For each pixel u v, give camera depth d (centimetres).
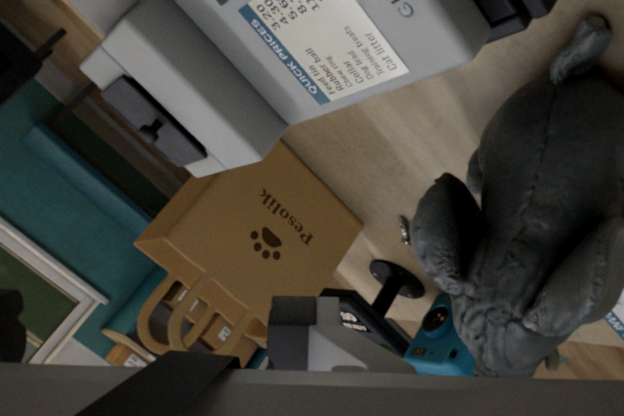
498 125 46.9
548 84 45.0
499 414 7.1
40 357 301.3
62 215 302.9
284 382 7.6
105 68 51.7
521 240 42.7
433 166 67.5
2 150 289.2
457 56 34.8
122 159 322.1
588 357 244.4
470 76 53.9
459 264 44.7
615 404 7.4
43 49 260.9
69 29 264.3
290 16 39.8
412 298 98.3
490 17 35.7
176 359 7.9
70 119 308.3
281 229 79.8
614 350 229.1
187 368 7.6
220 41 46.6
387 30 36.1
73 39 270.0
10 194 289.9
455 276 44.6
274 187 79.8
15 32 295.3
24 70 45.8
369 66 39.4
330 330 11.1
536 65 49.2
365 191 80.1
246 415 6.9
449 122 60.2
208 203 74.3
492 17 35.6
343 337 10.8
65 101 306.9
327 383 7.6
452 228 44.8
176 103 49.6
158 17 45.3
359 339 10.7
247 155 50.1
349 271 105.2
